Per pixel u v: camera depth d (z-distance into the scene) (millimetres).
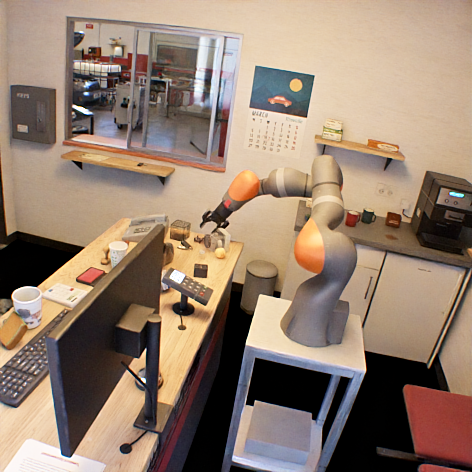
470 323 2511
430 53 2545
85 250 1847
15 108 3160
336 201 1650
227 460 1877
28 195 3576
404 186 2921
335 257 1487
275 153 3014
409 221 3012
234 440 1801
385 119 2770
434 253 2536
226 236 1994
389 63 2623
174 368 1259
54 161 3391
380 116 2769
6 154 3384
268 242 3301
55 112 3204
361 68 2672
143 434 1012
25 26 2981
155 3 2752
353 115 2804
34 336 1262
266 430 1927
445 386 2630
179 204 3322
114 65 11468
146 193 3341
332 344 1644
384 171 2909
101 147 3243
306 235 1536
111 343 911
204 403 2146
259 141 3002
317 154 2959
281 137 2960
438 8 2429
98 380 872
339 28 2600
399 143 2813
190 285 1494
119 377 1005
